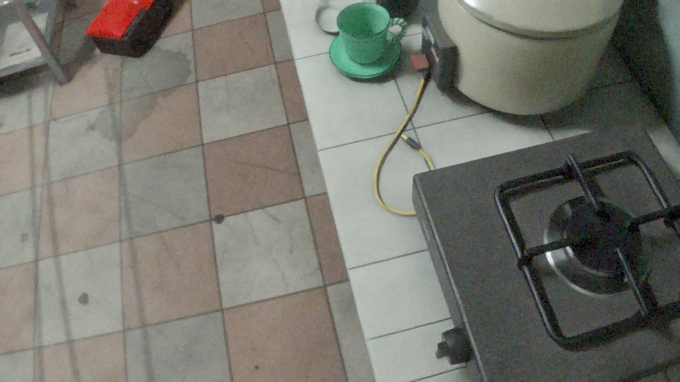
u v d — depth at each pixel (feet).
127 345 5.048
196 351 4.980
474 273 2.114
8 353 5.057
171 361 4.941
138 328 5.135
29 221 5.888
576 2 2.243
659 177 2.267
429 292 2.380
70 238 5.728
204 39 7.202
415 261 2.463
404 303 2.363
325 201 5.735
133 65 7.067
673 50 2.560
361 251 2.510
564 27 2.238
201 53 7.062
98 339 5.095
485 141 2.777
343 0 3.433
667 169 2.284
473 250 2.165
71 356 5.014
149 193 5.959
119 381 4.861
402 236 2.534
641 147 2.356
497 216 2.236
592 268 2.001
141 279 5.412
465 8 2.394
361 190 2.681
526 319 1.997
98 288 5.389
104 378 4.883
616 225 2.073
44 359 5.009
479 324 2.005
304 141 6.164
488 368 1.914
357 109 2.949
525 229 2.194
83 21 7.694
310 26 3.325
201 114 6.500
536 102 2.632
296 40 3.269
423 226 2.387
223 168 6.057
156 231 5.697
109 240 5.680
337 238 5.499
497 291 2.067
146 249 5.591
